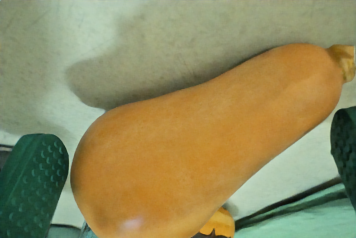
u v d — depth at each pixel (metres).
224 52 0.110
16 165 0.098
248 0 0.091
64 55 0.118
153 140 0.101
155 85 0.129
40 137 0.108
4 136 0.183
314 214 0.200
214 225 0.234
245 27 0.100
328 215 0.191
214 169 0.097
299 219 0.213
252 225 0.266
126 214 0.100
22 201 0.094
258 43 0.105
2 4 0.099
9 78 0.133
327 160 0.176
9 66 0.126
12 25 0.107
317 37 0.101
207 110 0.097
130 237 0.103
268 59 0.094
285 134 0.094
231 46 0.107
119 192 0.099
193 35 0.104
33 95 0.143
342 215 0.184
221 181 0.100
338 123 0.097
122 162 0.101
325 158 0.174
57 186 0.114
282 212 0.237
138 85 0.130
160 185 0.098
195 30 0.102
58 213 0.336
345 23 0.095
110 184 0.100
